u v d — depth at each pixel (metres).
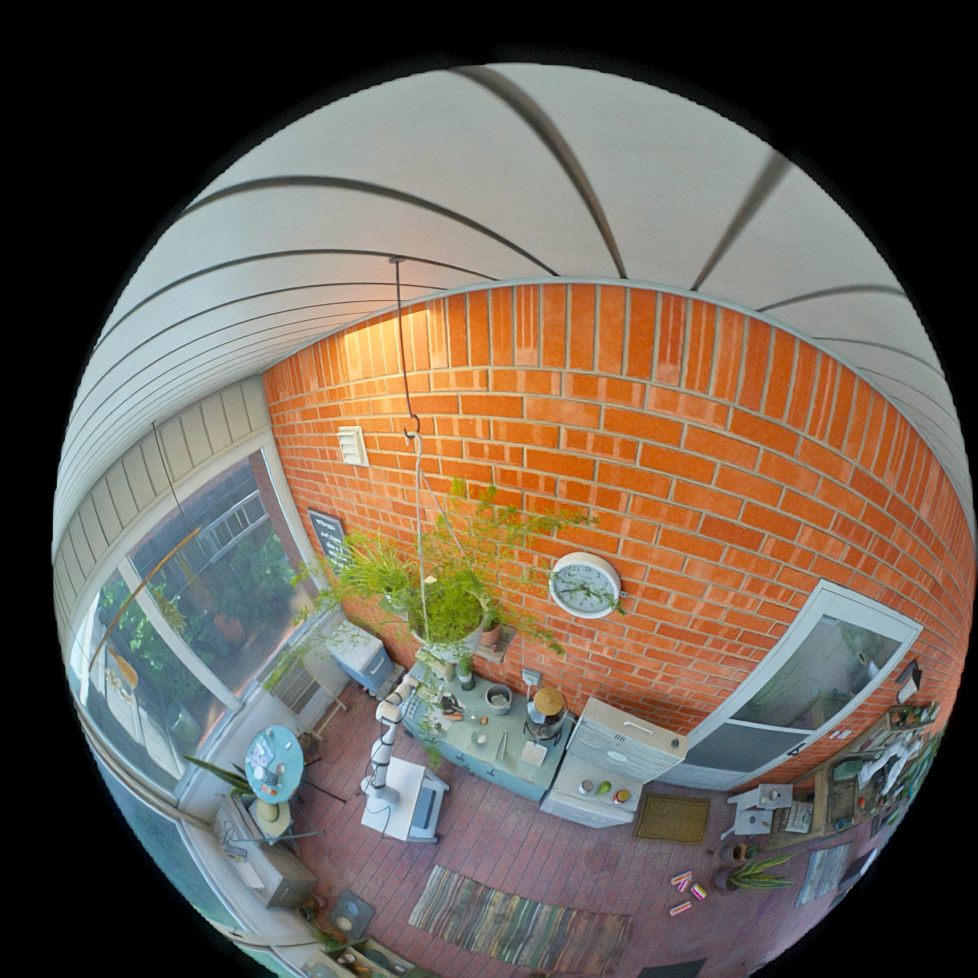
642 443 0.650
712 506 0.645
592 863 1.332
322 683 2.026
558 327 0.570
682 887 0.959
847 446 0.350
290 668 1.763
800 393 0.377
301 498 1.590
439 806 1.578
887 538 0.340
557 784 1.246
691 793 1.625
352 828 1.445
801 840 0.594
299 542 1.787
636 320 0.488
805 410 0.389
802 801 1.009
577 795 1.197
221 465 1.075
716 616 0.807
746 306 0.326
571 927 0.912
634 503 0.747
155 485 0.651
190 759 0.733
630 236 0.215
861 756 0.609
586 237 0.245
